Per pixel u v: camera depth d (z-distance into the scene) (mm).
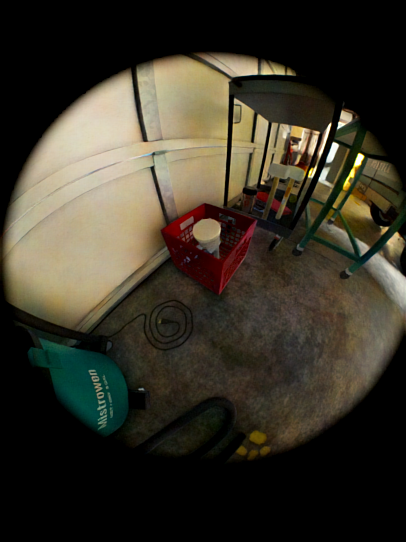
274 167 489
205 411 285
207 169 660
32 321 129
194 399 315
